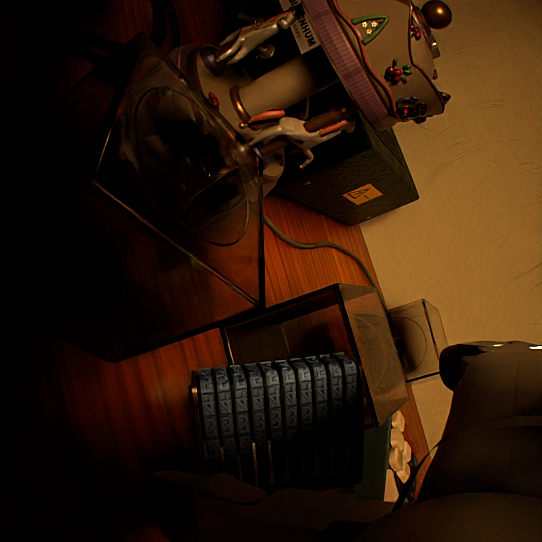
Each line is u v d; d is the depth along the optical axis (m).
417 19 0.180
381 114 0.195
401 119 0.202
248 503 0.108
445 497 0.063
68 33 0.230
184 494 0.124
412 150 0.627
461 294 0.597
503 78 0.561
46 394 0.159
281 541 0.095
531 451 0.074
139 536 0.170
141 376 0.206
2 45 0.182
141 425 0.195
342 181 0.418
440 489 0.076
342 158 0.370
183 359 0.235
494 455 0.077
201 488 0.119
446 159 0.605
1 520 0.122
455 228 0.601
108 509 0.163
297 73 0.212
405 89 0.180
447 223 0.606
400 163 0.487
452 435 0.078
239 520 0.100
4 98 0.179
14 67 0.188
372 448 0.354
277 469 0.202
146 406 0.202
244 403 0.194
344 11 0.168
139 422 0.195
